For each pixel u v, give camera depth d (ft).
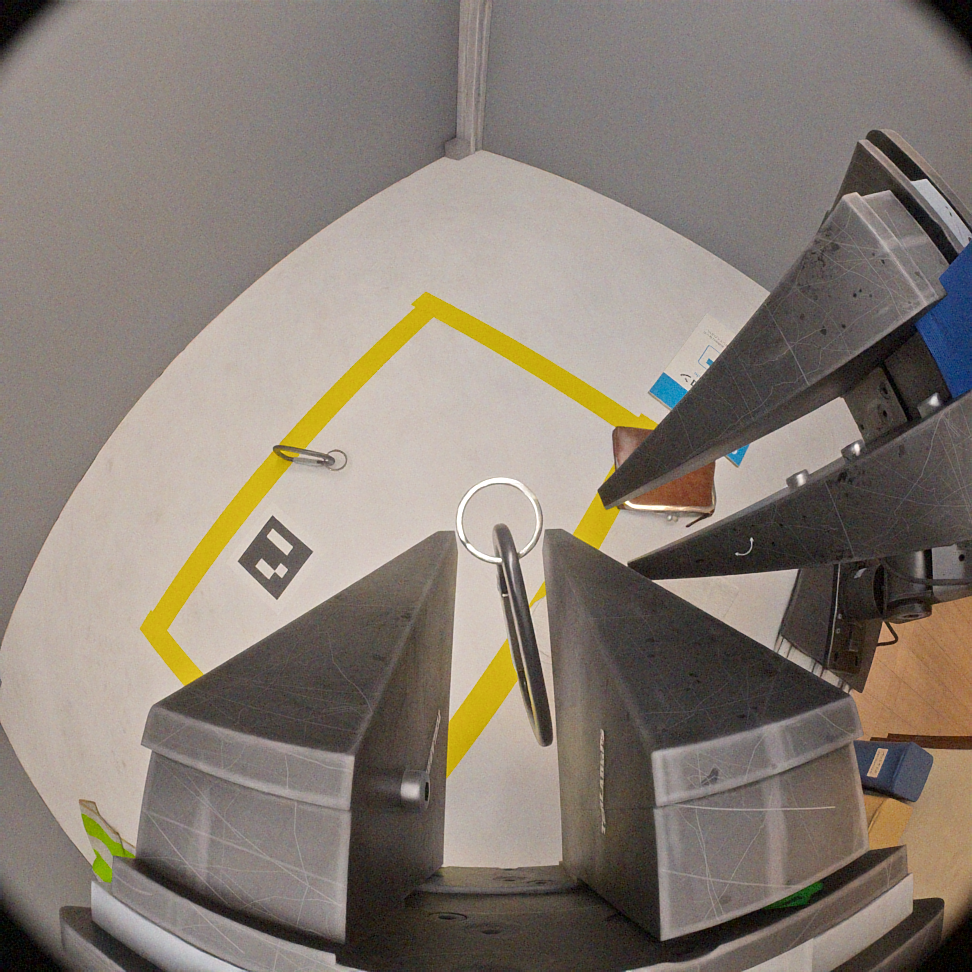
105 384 1.209
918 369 0.193
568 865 0.185
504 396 1.512
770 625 1.250
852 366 0.187
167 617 1.129
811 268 0.173
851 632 1.129
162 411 1.414
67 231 0.690
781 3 0.523
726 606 1.252
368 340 1.575
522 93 1.728
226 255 1.437
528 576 1.284
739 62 0.945
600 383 1.562
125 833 0.745
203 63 0.665
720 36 0.874
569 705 0.227
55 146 0.431
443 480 1.381
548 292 1.727
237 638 1.139
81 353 1.023
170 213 1.049
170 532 1.240
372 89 1.372
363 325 1.602
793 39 0.660
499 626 1.223
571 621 0.233
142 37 0.383
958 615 3.566
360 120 1.484
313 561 1.254
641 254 1.899
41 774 0.716
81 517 1.212
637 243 1.935
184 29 0.480
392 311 1.636
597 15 1.076
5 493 0.860
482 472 1.400
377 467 1.384
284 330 1.581
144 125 0.682
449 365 1.548
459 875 0.181
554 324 1.657
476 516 1.344
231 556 1.234
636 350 1.640
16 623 0.972
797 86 0.865
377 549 1.285
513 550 0.353
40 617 1.018
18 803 0.484
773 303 0.200
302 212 1.649
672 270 1.875
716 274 1.912
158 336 1.358
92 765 0.835
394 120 1.647
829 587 1.222
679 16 0.884
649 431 1.404
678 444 0.278
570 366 1.582
